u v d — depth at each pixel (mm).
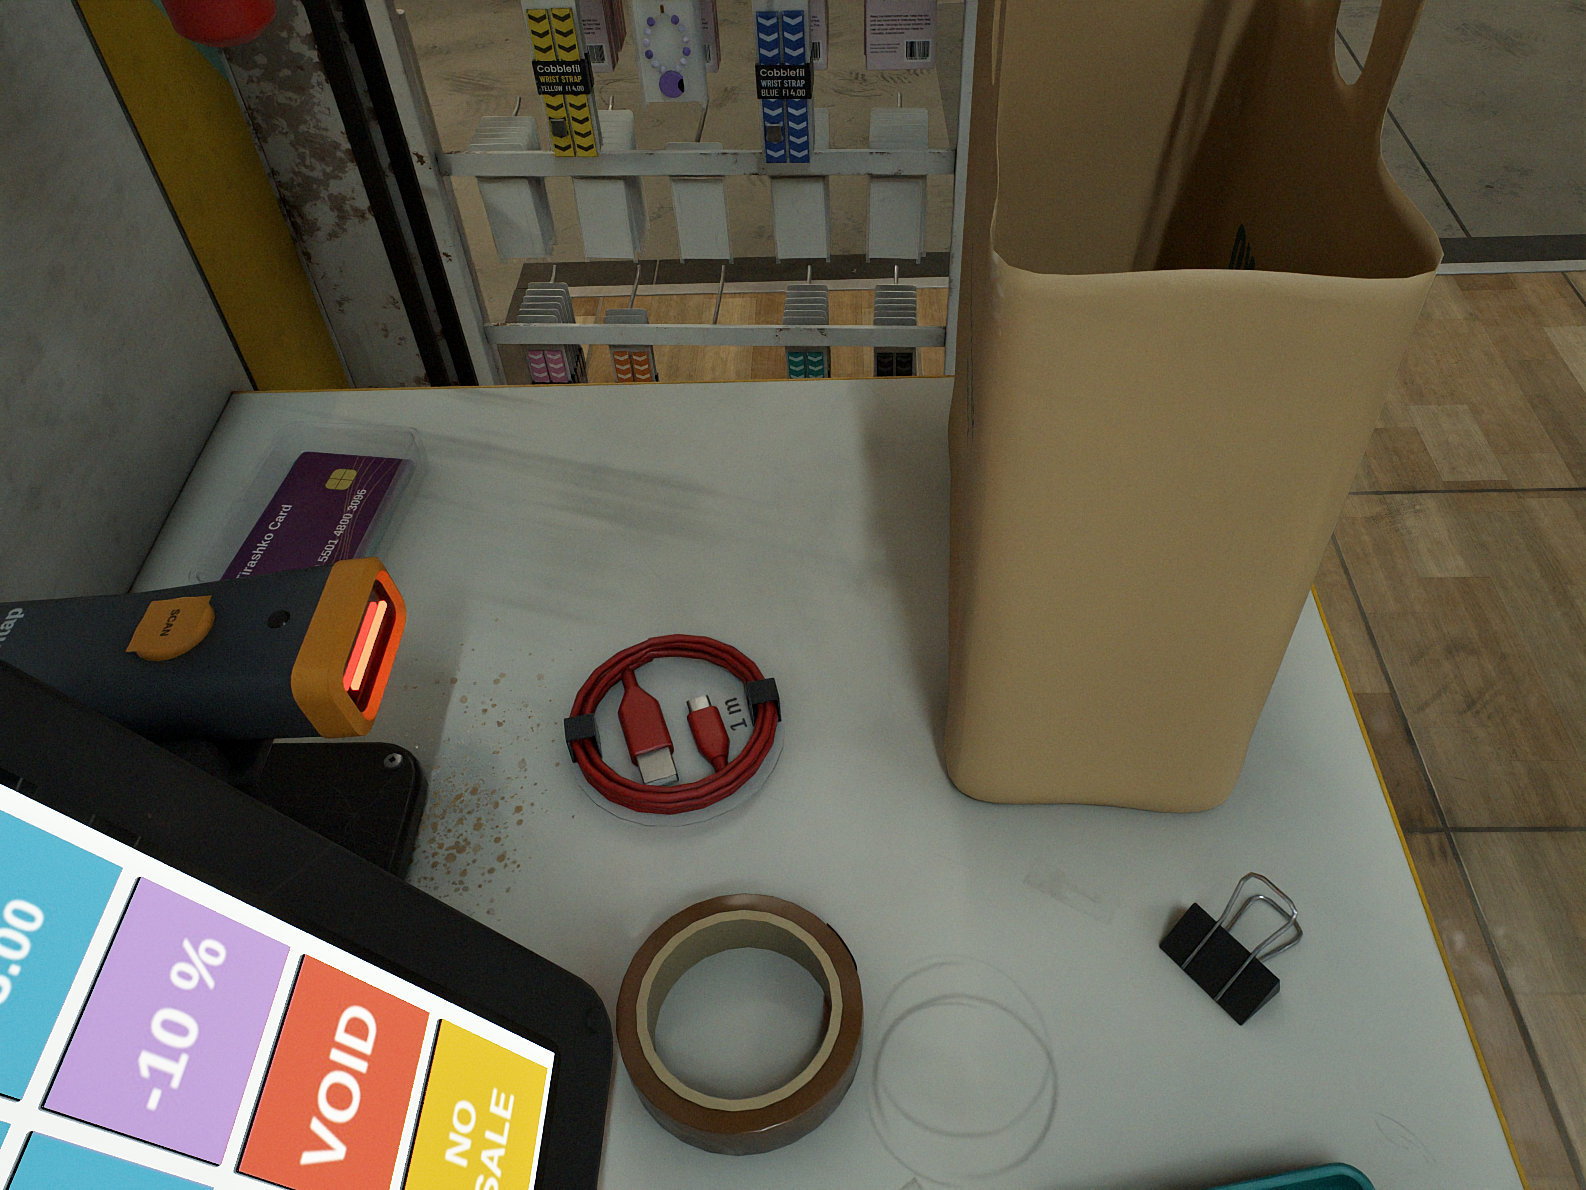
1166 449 297
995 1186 336
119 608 338
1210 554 320
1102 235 471
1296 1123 343
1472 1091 347
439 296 733
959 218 1174
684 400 571
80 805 193
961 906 392
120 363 503
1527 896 1369
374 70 631
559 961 386
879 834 411
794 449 545
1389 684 1573
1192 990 370
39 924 180
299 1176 199
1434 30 2811
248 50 581
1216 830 407
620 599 489
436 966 240
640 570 499
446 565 506
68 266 470
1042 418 290
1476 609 1651
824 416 559
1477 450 1860
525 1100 244
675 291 2237
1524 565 1700
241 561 504
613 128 1202
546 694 458
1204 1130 343
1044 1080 354
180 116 548
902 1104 351
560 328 1322
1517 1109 1217
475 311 1303
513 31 3033
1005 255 484
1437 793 1462
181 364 549
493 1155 232
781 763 432
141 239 519
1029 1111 348
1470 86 2626
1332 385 275
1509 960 1320
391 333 701
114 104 501
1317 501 301
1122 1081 353
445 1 3176
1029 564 326
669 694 454
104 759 199
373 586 349
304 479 537
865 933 387
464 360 768
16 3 443
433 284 727
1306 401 279
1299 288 259
